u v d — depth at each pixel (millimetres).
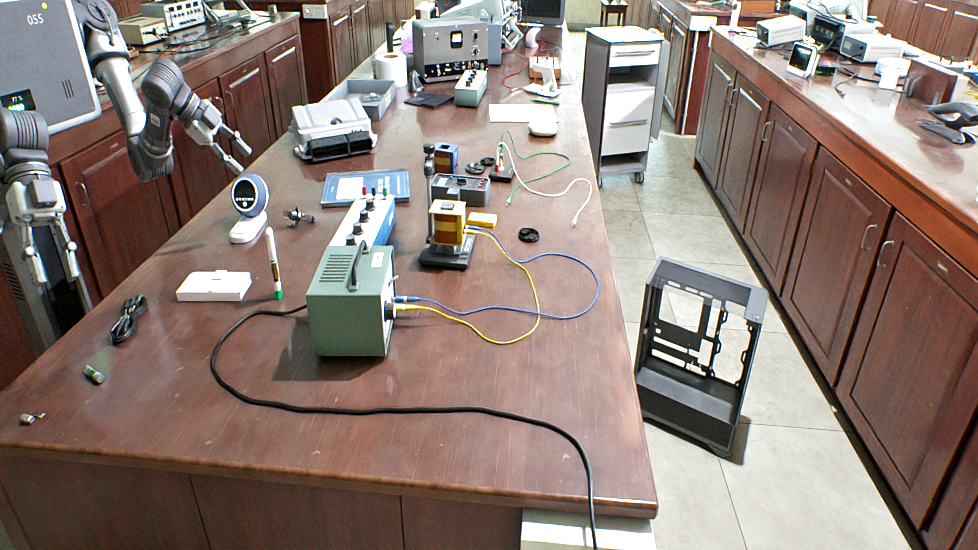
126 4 7692
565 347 1133
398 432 947
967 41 6071
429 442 931
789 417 2343
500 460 903
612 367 1086
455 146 1822
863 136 2205
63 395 1004
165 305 1229
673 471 2114
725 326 2843
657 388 2248
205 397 1005
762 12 4745
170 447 913
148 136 1367
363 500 908
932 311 1783
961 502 1639
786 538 1893
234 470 891
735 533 1907
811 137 2608
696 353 2670
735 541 1883
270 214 1587
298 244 1452
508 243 1470
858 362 2167
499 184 1771
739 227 3464
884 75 2777
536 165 1902
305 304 1195
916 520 1819
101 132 2441
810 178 2621
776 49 3505
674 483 2070
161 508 965
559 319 1208
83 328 1160
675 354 2337
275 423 958
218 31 3737
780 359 2642
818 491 2047
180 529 984
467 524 908
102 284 2466
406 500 898
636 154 4299
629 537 836
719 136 3905
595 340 1152
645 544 827
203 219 1558
